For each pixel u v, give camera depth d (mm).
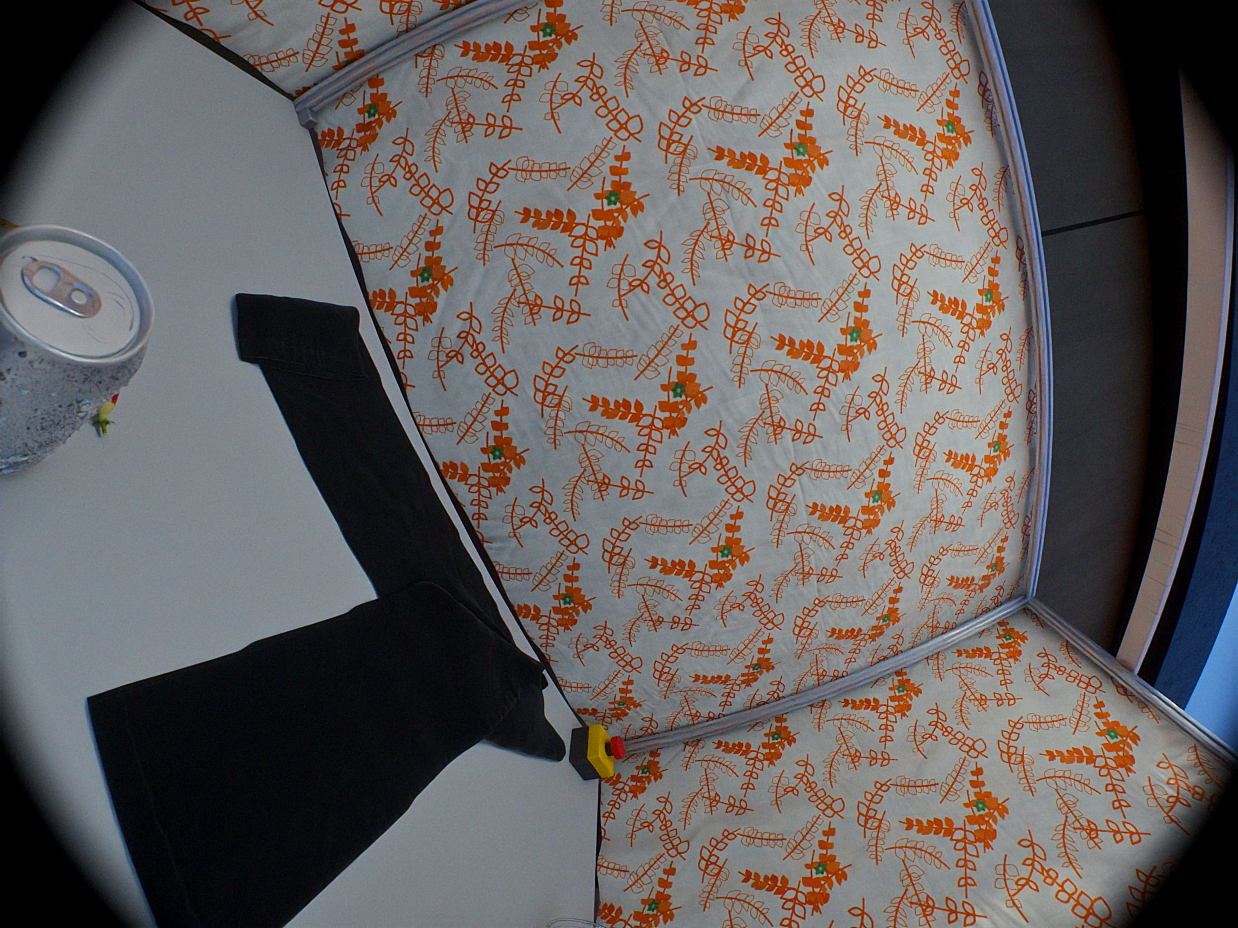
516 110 407
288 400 308
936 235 460
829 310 494
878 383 529
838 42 375
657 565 613
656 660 675
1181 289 582
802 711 688
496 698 439
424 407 524
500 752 441
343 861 196
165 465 188
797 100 412
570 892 424
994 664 582
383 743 283
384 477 421
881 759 539
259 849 153
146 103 185
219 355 245
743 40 381
